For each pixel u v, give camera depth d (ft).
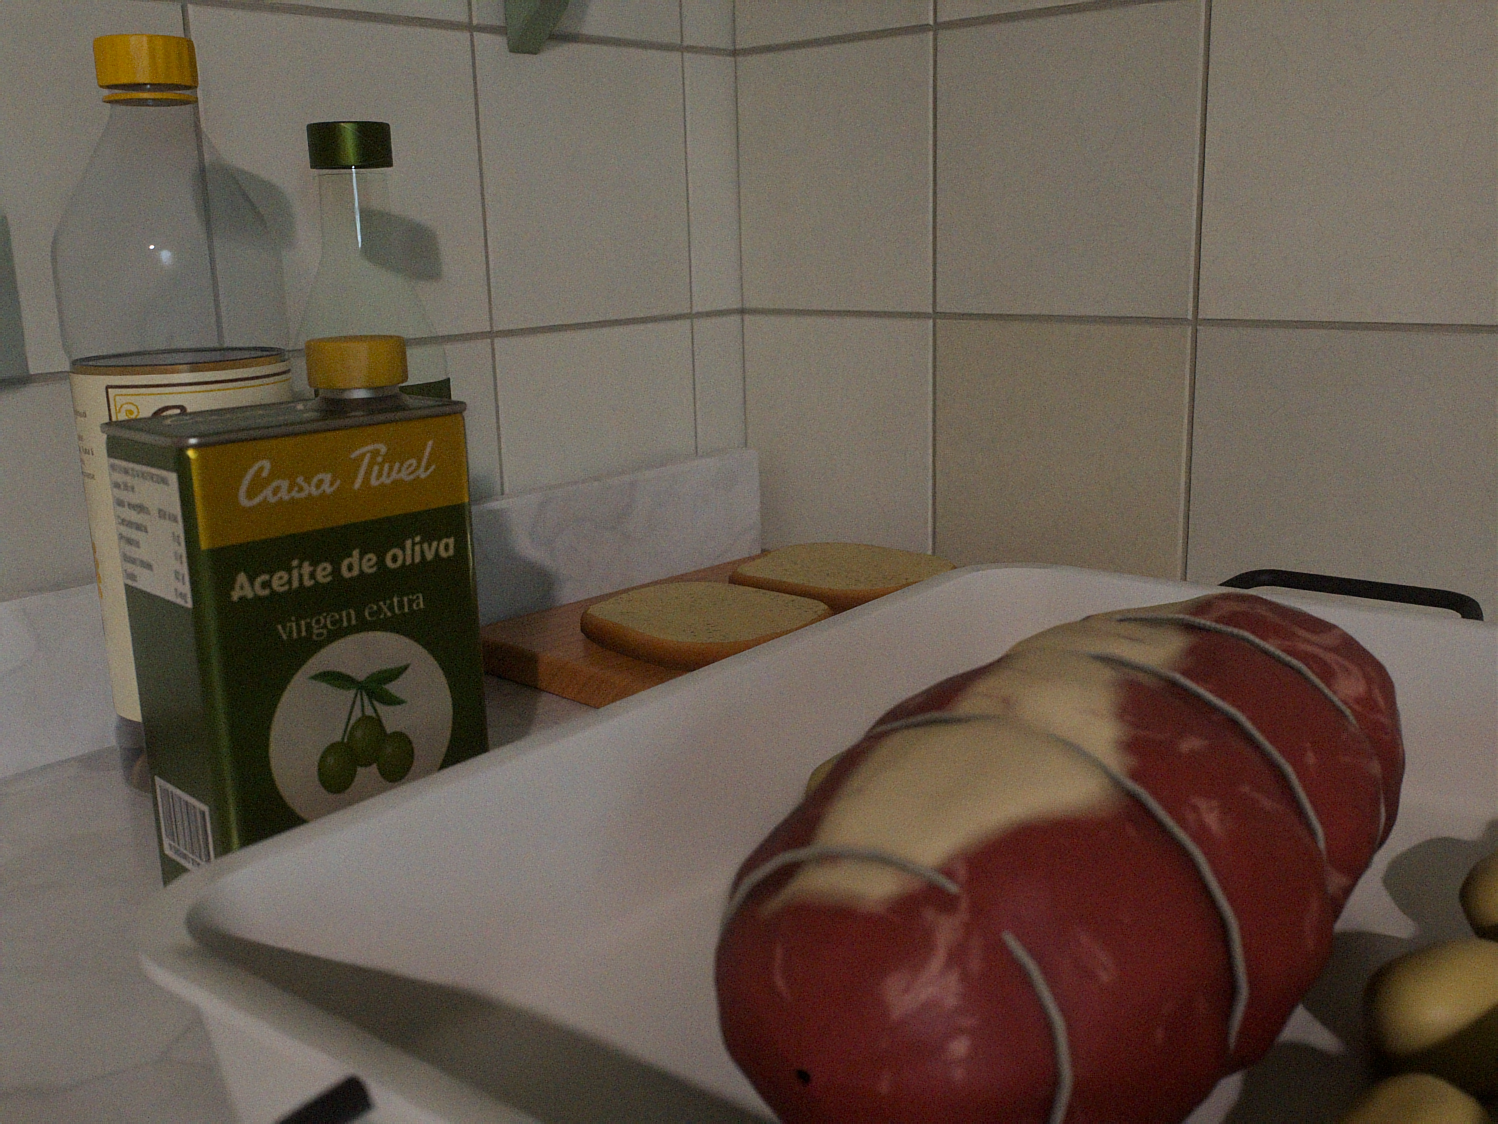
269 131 2.079
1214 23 2.159
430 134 2.285
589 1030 1.208
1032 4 2.346
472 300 2.388
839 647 1.646
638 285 2.669
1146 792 0.981
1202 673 1.170
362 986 1.141
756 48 2.742
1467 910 1.233
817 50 2.644
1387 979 1.070
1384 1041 1.063
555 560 2.475
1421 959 1.074
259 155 2.072
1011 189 2.435
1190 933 0.933
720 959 0.970
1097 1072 0.888
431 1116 0.758
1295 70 2.095
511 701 2.085
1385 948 1.304
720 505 2.777
